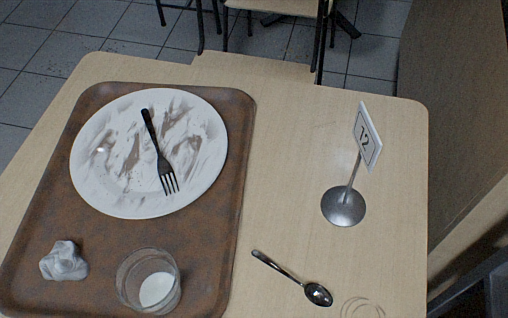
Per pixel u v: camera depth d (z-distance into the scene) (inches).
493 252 28.81
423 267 22.08
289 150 26.61
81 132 26.44
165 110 27.89
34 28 79.56
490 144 23.91
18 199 24.99
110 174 25.28
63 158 26.17
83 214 24.08
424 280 21.69
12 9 83.12
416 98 47.30
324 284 21.68
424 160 25.95
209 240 22.99
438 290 37.73
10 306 20.75
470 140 27.30
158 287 20.59
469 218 25.71
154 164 25.62
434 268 33.67
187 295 21.30
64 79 71.52
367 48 74.30
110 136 26.84
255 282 21.82
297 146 26.78
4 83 71.29
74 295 21.43
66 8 82.91
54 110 29.00
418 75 48.62
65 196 24.79
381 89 68.56
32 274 22.11
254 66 47.12
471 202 25.14
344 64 72.10
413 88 50.19
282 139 27.12
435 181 33.58
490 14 27.97
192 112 27.48
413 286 21.52
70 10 82.51
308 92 29.44
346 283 21.69
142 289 20.55
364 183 25.10
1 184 25.63
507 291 22.80
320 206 24.17
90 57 32.02
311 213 24.03
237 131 27.30
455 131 30.81
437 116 36.71
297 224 23.66
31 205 23.81
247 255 22.68
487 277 23.45
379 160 26.02
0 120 66.55
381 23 78.15
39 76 72.07
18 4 84.02
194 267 22.13
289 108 28.63
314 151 26.52
